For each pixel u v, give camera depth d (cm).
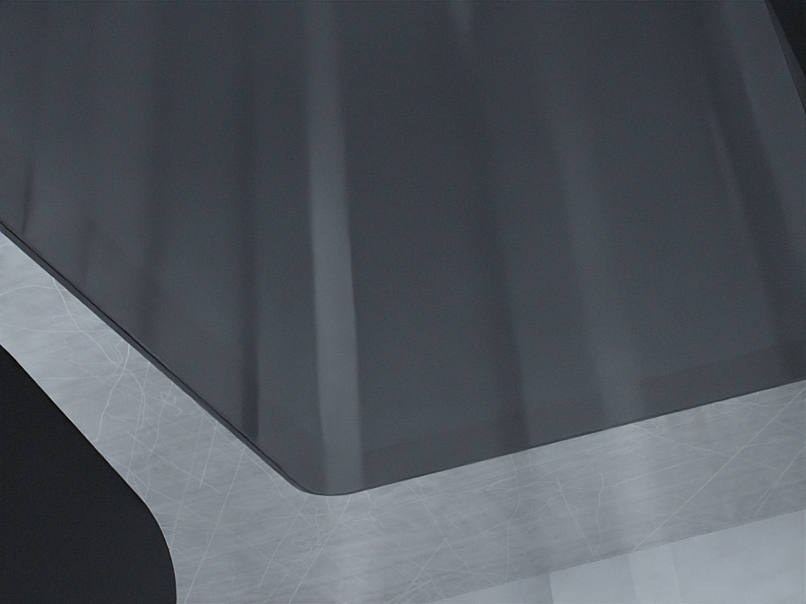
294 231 17.2
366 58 14.7
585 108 15.7
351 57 14.7
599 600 34.4
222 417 21.2
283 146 15.8
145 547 7.5
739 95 15.7
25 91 14.7
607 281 18.8
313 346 19.6
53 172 15.8
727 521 30.8
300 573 31.2
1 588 6.3
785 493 29.8
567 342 20.1
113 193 16.2
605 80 15.3
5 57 14.2
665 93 15.6
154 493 27.1
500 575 32.4
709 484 29.0
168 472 26.3
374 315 19.0
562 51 14.9
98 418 24.3
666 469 28.2
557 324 19.7
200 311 18.5
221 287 18.1
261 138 15.6
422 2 14.1
